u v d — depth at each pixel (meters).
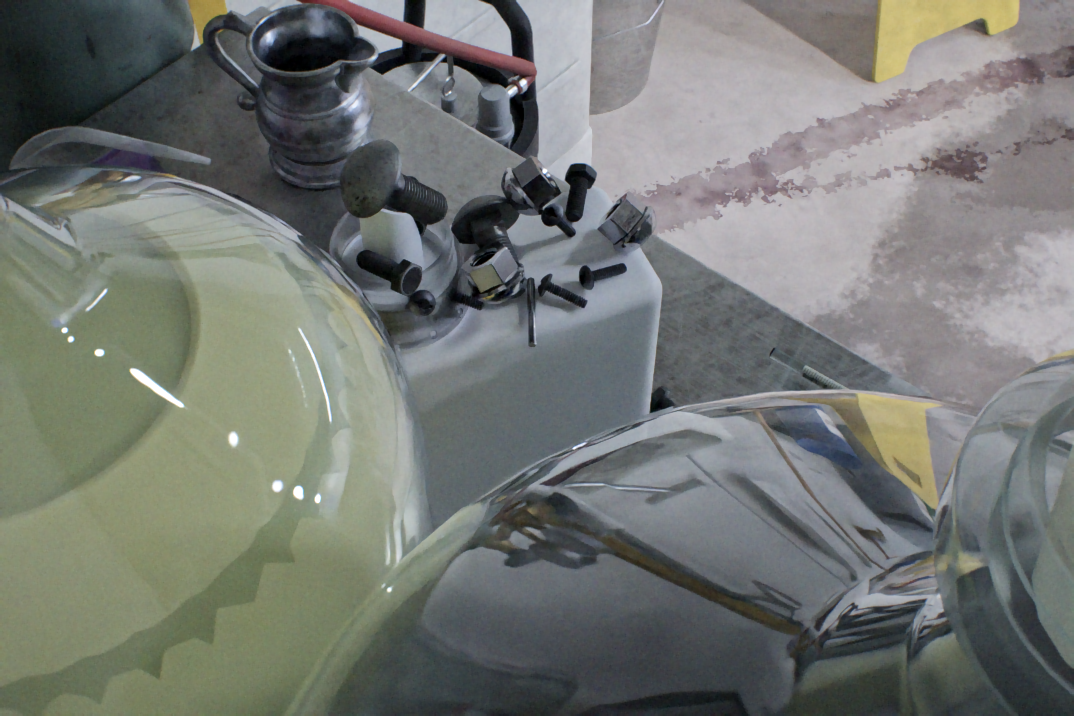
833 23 2.200
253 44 0.795
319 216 0.831
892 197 1.952
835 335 1.793
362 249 0.559
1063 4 2.225
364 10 1.009
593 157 2.010
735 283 0.794
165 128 0.881
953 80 2.110
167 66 0.921
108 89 0.906
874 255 1.882
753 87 2.104
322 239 0.818
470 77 1.298
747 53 2.155
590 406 0.621
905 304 1.826
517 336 0.562
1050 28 2.187
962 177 1.976
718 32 2.188
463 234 0.578
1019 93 2.089
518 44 1.262
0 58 0.871
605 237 0.592
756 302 0.784
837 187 1.966
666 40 2.177
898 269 1.865
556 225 0.583
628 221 0.571
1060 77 2.112
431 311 0.530
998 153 2.007
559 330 0.567
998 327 1.799
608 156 2.011
